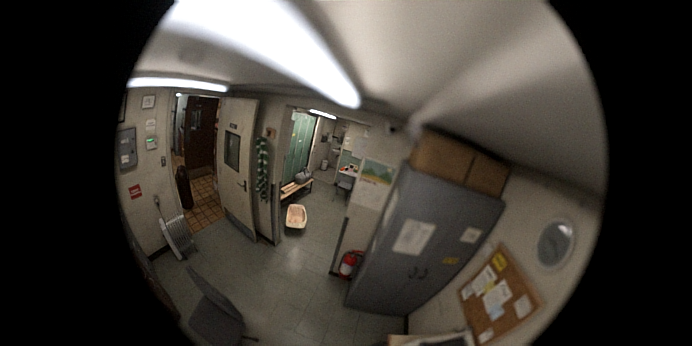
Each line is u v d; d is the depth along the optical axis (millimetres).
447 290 802
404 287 916
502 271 412
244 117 1171
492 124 343
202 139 1955
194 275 250
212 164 2424
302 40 160
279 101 1239
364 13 127
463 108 358
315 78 294
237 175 1343
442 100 245
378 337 760
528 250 310
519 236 429
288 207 2483
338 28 174
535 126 166
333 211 3163
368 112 1122
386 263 882
